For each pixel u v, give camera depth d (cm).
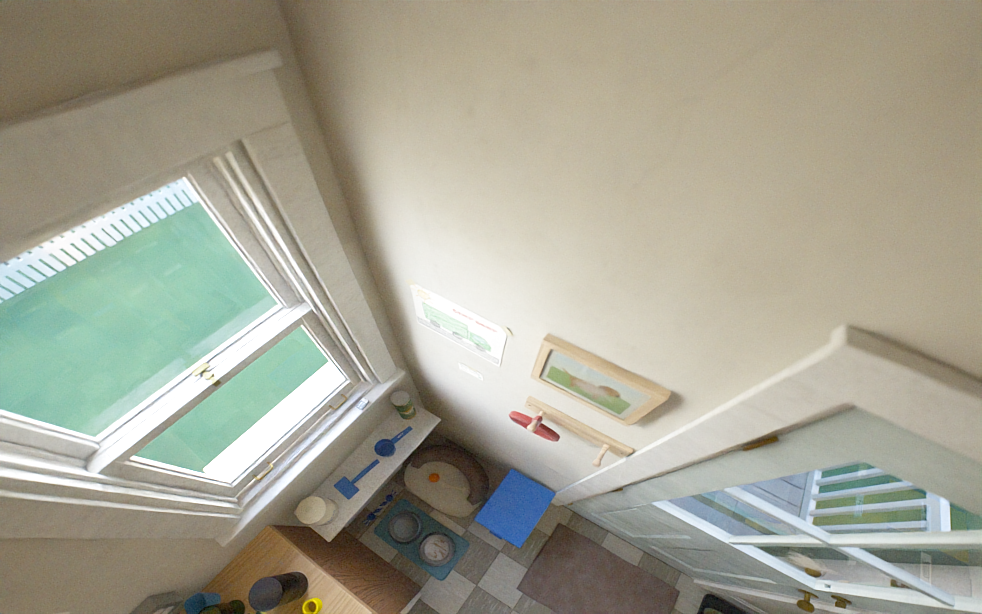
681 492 99.7
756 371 50.5
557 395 93.8
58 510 55.1
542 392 97.4
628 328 59.2
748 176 32.6
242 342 85.4
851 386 40.8
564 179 44.3
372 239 83.4
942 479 45.1
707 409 63.8
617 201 42.7
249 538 118.6
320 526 133.5
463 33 36.2
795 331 42.1
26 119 30.9
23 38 29.2
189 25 38.8
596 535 199.6
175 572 93.6
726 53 26.4
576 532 199.7
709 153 33.0
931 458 43.8
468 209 58.2
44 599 62.1
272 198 62.0
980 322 29.6
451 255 71.0
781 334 43.6
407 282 90.0
